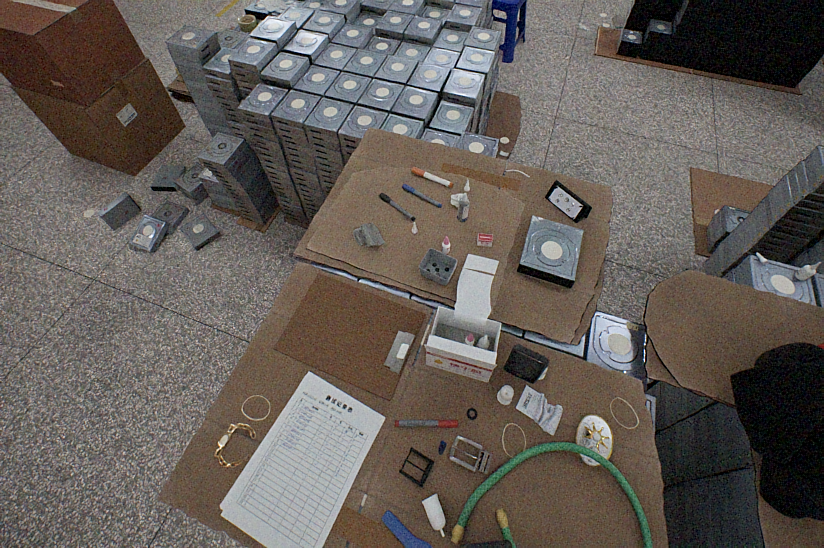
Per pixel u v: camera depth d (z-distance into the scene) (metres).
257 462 0.960
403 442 0.985
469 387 1.057
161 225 2.419
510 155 2.830
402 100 1.903
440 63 2.126
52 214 2.575
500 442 0.983
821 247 1.735
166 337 2.117
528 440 0.985
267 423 1.011
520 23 3.540
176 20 3.861
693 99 3.150
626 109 3.090
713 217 2.387
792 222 1.751
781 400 0.924
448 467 0.954
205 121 2.429
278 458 0.965
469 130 2.010
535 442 0.983
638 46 3.364
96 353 2.073
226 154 2.060
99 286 2.286
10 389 1.982
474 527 0.890
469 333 1.136
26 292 2.270
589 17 3.825
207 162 2.057
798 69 3.099
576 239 1.255
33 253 2.413
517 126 2.984
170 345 2.093
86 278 2.316
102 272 2.337
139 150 2.725
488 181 1.441
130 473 1.776
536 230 1.275
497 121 3.014
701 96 3.170
